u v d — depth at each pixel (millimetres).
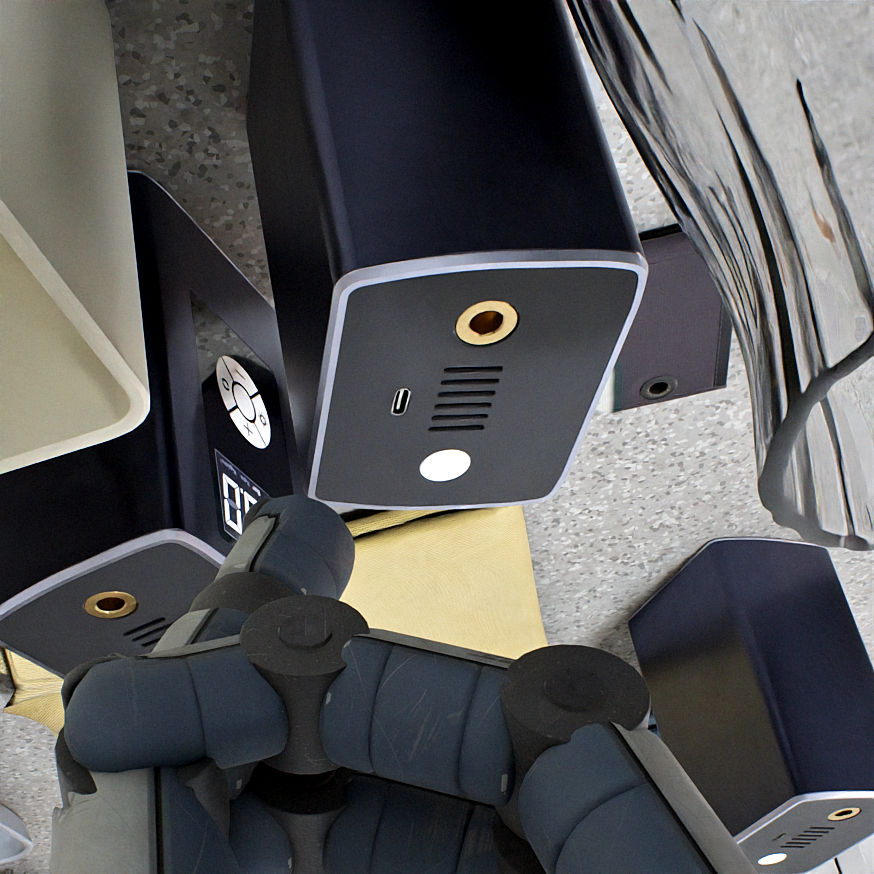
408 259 275
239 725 169
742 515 617
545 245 279
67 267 268
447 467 331
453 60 305
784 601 617
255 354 427
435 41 307
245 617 193
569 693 164
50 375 312
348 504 337
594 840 149
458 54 306
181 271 397
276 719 171
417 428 317
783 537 639
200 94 386
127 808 162
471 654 172
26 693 610
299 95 305
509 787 166
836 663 608
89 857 158
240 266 441
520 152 293
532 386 311
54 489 360
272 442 413
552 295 287
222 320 412
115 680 167
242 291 436
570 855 151
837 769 576
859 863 1014
